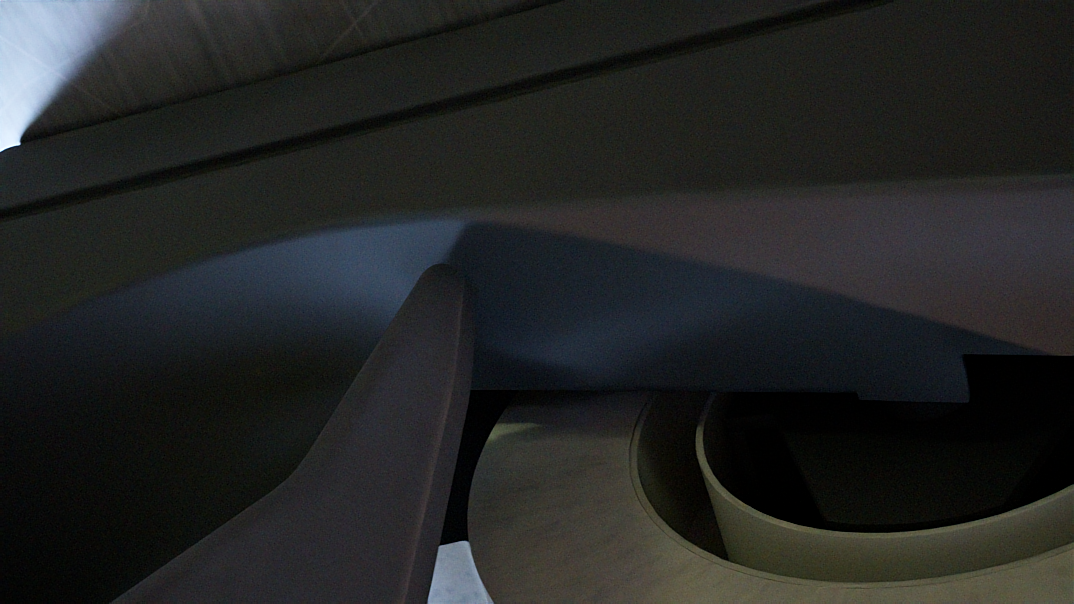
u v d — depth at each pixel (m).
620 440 0.109
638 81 0.108
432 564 0.079
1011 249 0.089
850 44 0.102
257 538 0.073
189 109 0.144
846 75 0.100
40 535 0.120
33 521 0.120
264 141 0.123
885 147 0.093
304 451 0.119
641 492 0.104
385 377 0.089
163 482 0.121
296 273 0.112
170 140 0.134
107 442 0.119
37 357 0.116
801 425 0.105
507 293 0.107
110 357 0.116
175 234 0.116
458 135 0.112
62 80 0.152
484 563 0.102
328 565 0.074
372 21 0.142
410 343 0.094
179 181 0.122
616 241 0.101
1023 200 0.087
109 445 0.119
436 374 0.092
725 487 0.110
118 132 0.144
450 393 0.092
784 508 0.114
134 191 0.123
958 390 0.095
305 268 0.112
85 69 0.151
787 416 0.107
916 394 0.097
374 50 0.143
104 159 0.135
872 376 0.097
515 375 0.110
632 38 0.115
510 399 0.128
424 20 0.141
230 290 0.114
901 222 0.091
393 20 0.141
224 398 0.118
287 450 0.119
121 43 0.149
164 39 0.147
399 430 0.086
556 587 0.098
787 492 0.114
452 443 0.088
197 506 0.122
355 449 0.082
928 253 0.092
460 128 0.112
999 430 0.099
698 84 0.105
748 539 0.100
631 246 0.100
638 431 0.110
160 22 0.147
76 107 0.153
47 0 0.148
